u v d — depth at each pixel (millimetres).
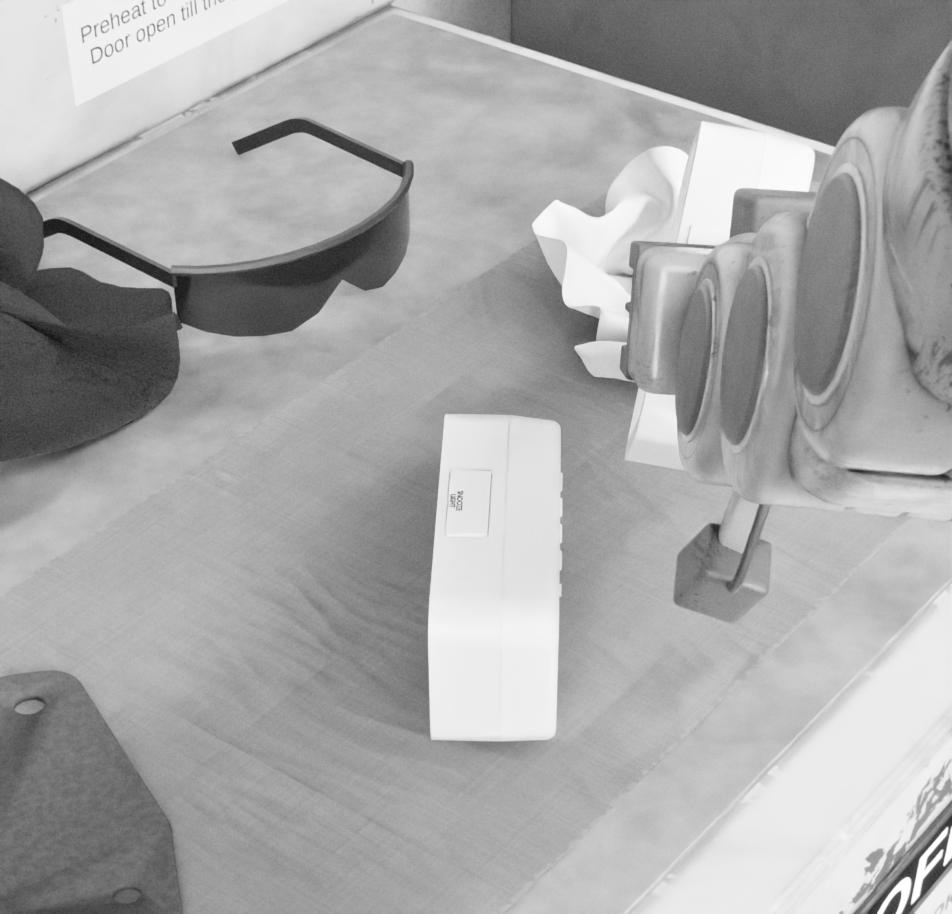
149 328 939
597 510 904
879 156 421
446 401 967
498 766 785
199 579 870
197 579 870
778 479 506
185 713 808
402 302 1034
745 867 752
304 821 764
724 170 815
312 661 831
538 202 1109
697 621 848
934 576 871
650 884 741
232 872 745
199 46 1178
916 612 854
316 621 849
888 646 840
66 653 835
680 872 751
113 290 1036
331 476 924
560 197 1113
